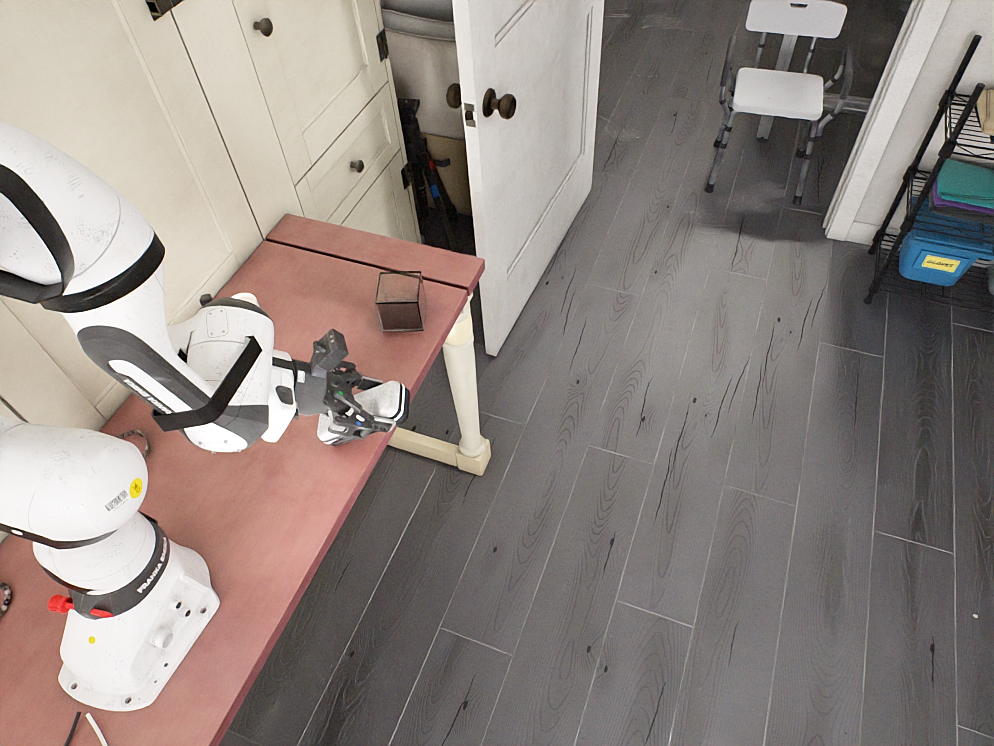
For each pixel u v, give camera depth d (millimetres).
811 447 1968
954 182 2004
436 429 2061
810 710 1553
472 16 1393
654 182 2736
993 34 1870
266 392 828
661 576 1756
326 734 1565
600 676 1616
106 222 592
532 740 1540
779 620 1677
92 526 690
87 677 882
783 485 1899
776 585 1730
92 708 902
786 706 1560
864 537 1797
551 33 1822
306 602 1754
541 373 2173
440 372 2193
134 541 839
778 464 1939
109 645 869
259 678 1646
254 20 1276
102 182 603
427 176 2171
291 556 1021
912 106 2078
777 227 2544
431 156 2493
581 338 2255
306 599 1759
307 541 1034
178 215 1233
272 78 1362
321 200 1644
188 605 955
